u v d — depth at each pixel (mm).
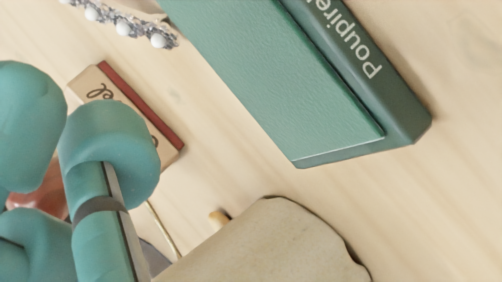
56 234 206
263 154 334
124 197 214
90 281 170
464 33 208
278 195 351
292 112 263
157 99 371
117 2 333
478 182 247
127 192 213
